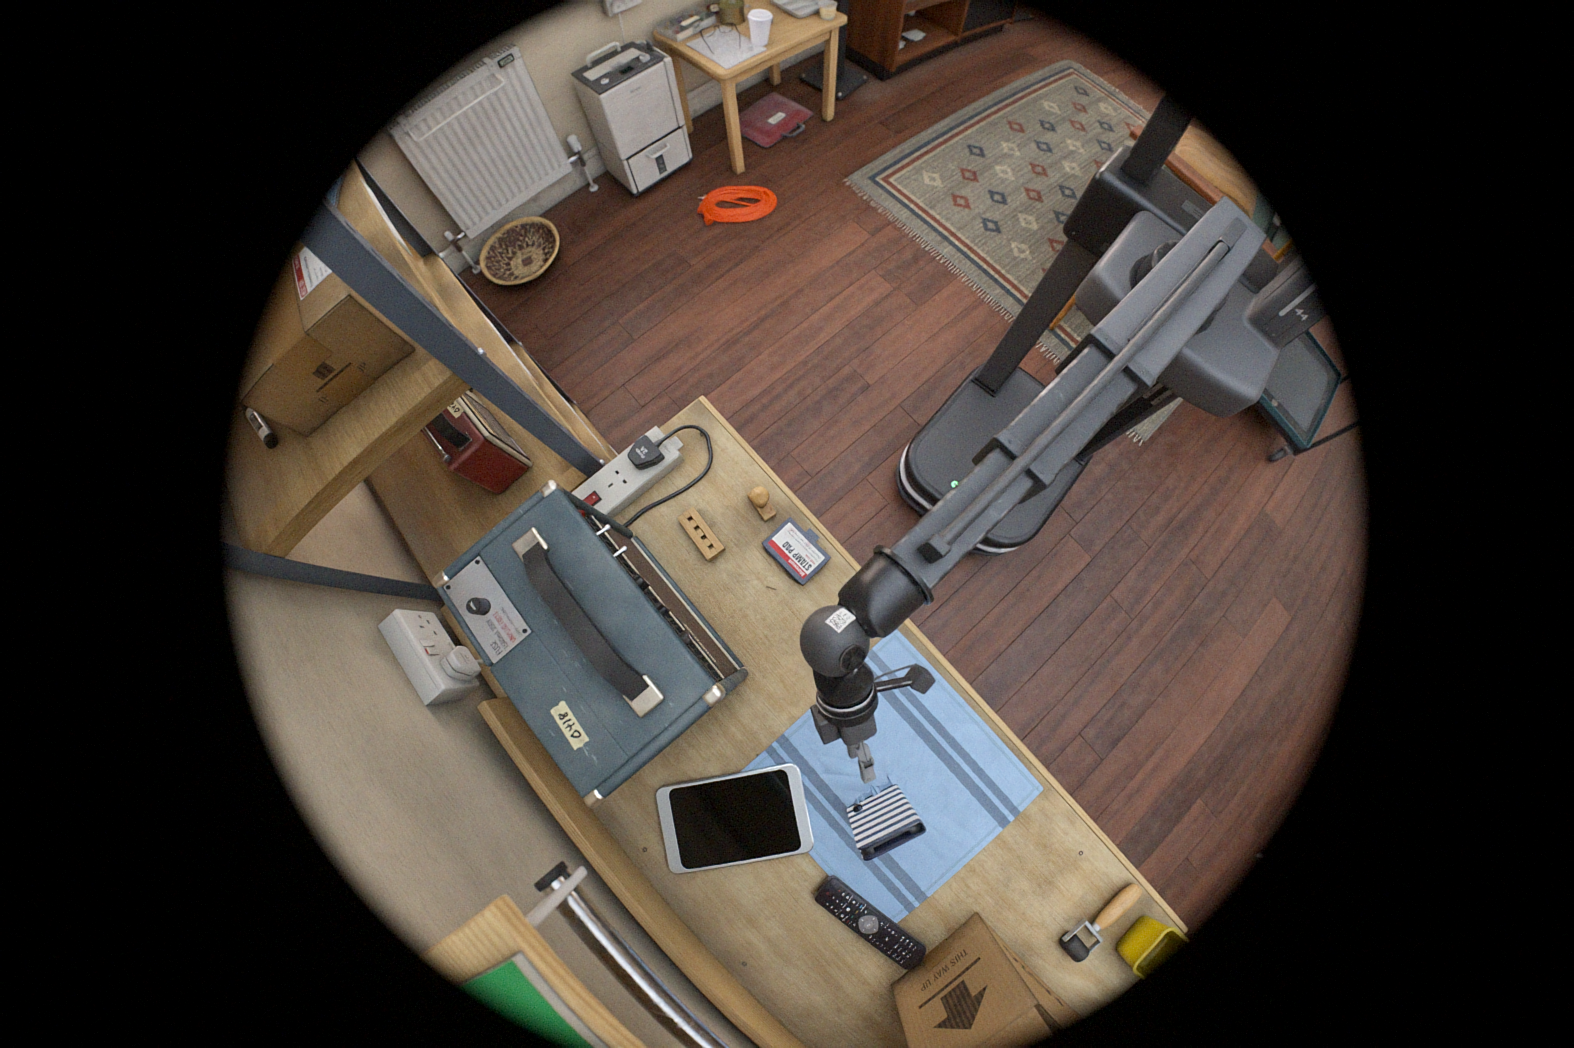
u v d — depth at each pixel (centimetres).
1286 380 169.9
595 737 48.7
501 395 58.9
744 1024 60.9
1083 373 54.1
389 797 47.9
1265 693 160.5
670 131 192.7
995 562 172.7
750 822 73.1
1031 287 197.0
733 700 77.9
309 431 49.5
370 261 35.7
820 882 71.8
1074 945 65.8
